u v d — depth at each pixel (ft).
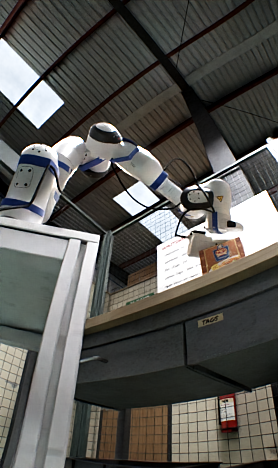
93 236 1.181
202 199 2.786
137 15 12.502
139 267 30.367
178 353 1.976
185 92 13.526
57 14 12.602
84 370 2.509
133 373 2.121
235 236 5.178
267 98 15.565
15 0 12.185
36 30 13.252
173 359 1.969
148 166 3.002
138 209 23.584
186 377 2.182
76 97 16.337
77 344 0.823
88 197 22.416
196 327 2.024
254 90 15.158
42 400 0.666
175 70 13.182
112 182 21.359
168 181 3.286
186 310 2.162
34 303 1.580
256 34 12.296
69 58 14.573
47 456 0.558
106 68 14.902
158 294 2.327
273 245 1.831
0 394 6.996
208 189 2.826
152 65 14.032
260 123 17.050
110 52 14.168
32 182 1.985
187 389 2.548
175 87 15.357
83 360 2.397
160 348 2.118
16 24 12.997
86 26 13.073
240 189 6.129
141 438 7.546
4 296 1.551
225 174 6.859
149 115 16.944
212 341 1.852
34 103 16.695
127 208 23.488
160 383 2.346
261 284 1.838
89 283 1.004
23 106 16.852
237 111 16.542
